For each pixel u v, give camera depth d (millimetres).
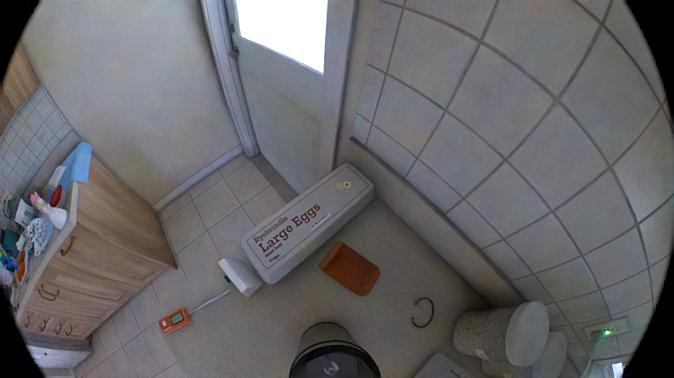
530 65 115
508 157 195
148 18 471
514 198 211
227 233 1278
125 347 628
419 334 309
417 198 366
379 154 401
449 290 358
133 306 840
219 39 781
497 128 189
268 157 1547
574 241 138
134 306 843
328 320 322
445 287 362
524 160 177
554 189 152
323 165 611
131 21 409
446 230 346
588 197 108
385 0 190
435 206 355
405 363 276
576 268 137
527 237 213
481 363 255
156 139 969
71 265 346
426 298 346
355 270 367
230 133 1445
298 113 780
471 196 276
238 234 1284
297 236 337
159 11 490
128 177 918
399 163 371
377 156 408
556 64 89
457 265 369
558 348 119
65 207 319
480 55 155
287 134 989
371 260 391
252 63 816
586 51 51
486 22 125
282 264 310
